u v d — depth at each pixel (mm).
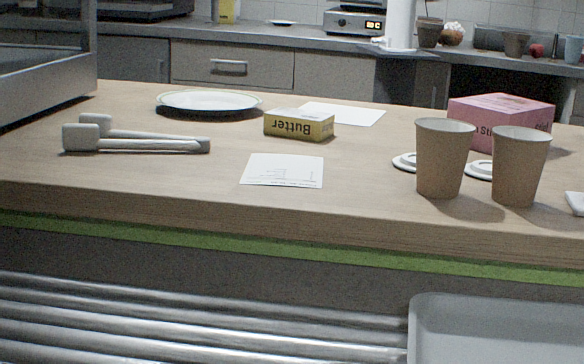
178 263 832
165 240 817
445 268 824
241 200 791
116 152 922
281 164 937
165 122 1107
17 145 910
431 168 856
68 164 852
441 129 904
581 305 824
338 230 791
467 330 770
